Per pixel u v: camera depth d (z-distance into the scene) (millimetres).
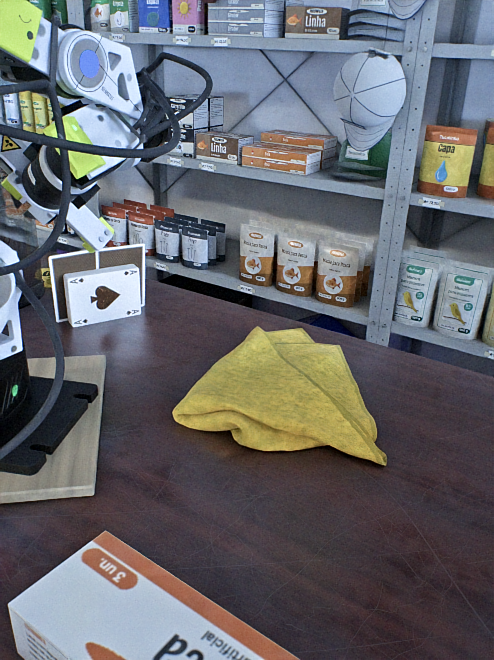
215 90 2255
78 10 1966
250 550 423
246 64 2151
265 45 1670
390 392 622
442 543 435
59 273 715
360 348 709
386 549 428
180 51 2276
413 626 372
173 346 698
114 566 356
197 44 1782
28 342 694
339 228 2184
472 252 1961
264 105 2170
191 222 2152
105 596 337
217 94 2257
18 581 392
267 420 530
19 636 336
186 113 552
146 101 554
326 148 1835
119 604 332
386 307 1753
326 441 518
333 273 1834
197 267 2113
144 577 349
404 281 1727
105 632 316
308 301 1894
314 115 2068
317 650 355
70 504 458
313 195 2193
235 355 641
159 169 2523
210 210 2465
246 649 310
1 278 475
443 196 1573
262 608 380
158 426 554
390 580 403
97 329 731
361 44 1533
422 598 391
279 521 449
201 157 1934
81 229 630
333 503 469
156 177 2521
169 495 471
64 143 384
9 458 474
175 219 2187
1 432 505
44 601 332
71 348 685
